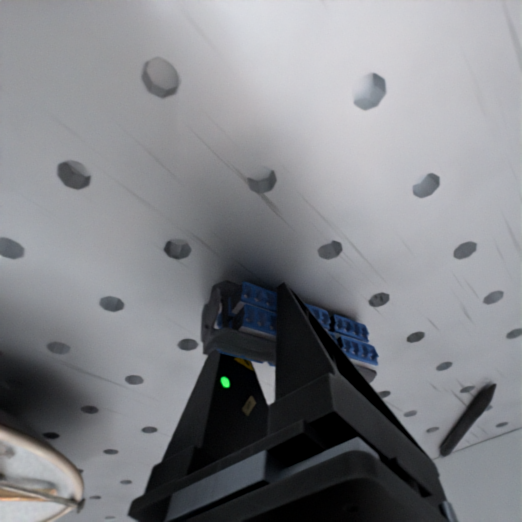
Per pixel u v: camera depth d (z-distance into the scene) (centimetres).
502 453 35.3
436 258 18.6
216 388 15.6
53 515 25.8
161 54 11.3
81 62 11.3
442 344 24.0
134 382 23.6
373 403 14.7
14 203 14.2
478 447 36.8
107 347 20.6
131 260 16.6
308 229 16.5
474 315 22.3
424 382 27.3
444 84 12.8
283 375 12.7
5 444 24.4
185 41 11.2
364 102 13.7
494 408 31.8
